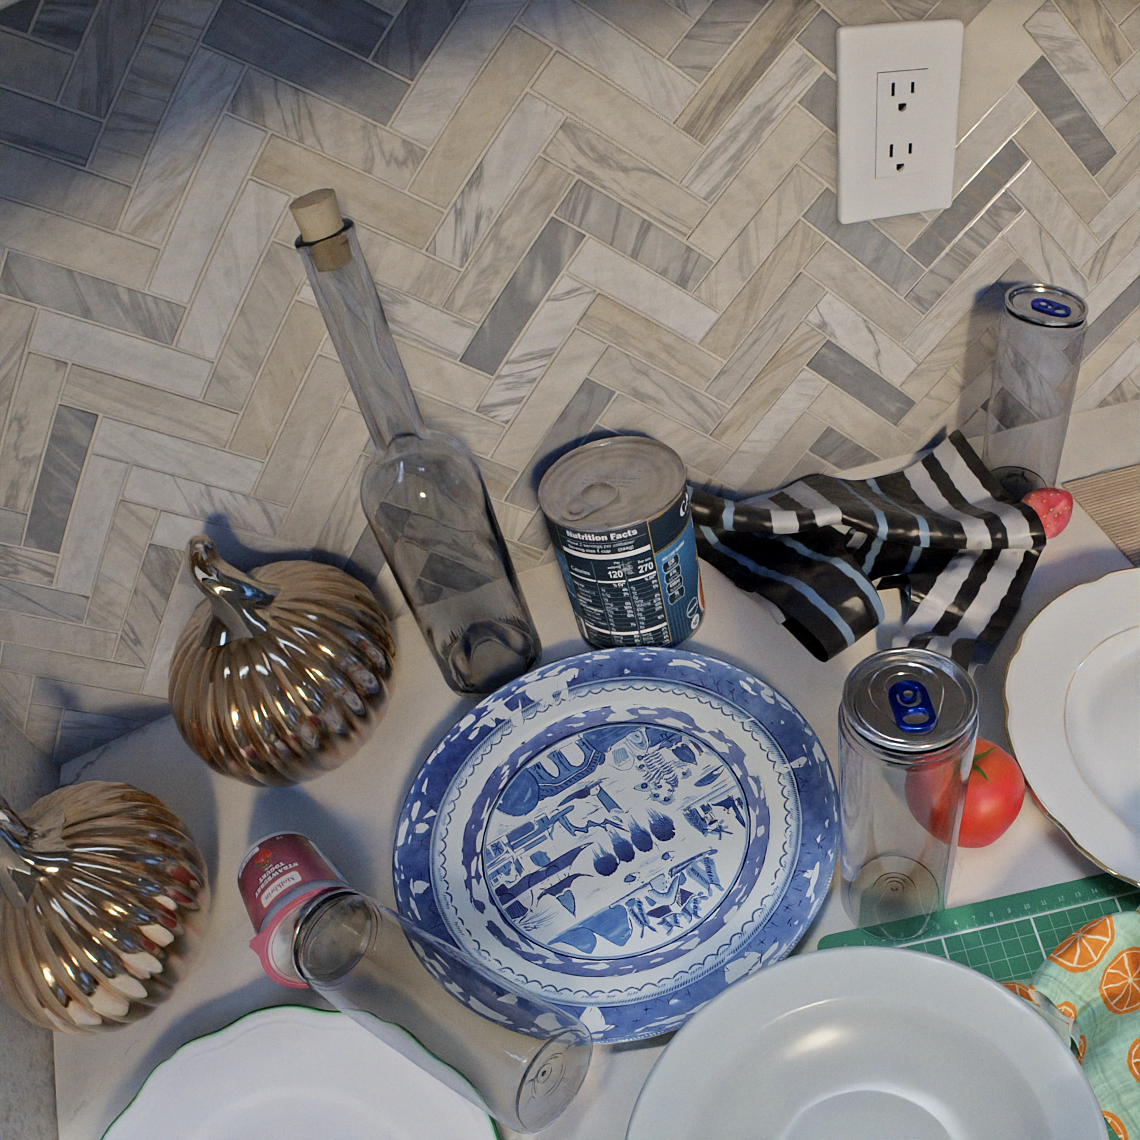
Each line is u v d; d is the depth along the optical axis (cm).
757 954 47.1
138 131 30.4
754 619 60.7
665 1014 45.6
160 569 49.9
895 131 46.0
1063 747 52.5
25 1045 43.9
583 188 43.2
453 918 48.8
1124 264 60.4
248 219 36.6
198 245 36.3
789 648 59.3
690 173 44.7
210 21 28.1
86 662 52.0
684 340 53.9
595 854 51.3
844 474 68.2
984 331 61.8
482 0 32.8
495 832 52.2
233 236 36.9
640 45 37.7
